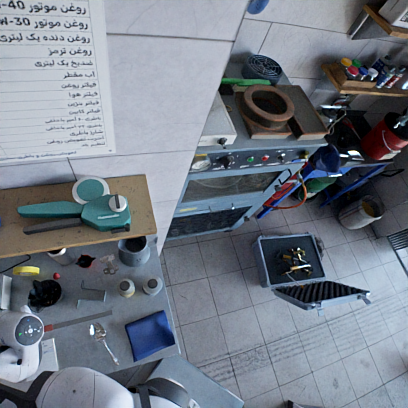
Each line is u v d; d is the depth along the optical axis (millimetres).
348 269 2248
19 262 949
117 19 308
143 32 333
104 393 449
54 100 389
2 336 565
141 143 556
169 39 352
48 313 896
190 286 1880
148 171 668
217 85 455
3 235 524
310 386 1731
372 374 1861
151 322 950
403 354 1990
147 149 581
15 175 540
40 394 456
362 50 1322
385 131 1541
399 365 1939
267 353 1776
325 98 1648
